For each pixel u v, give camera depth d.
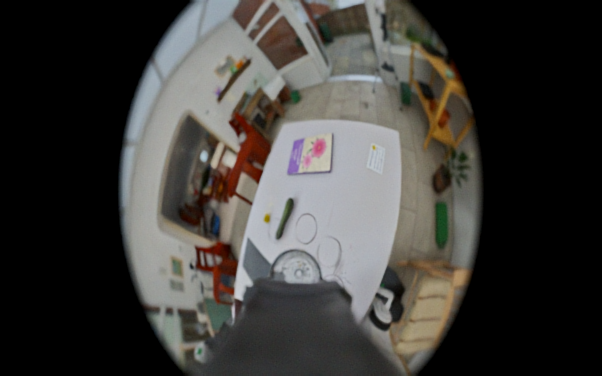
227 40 0.760
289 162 0.592
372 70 1.285
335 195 0.428
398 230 0.683
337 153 0.472
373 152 0.375
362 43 1.842
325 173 0.479
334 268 0.348
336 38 3.331
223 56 0.918
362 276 0.282
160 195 0.575
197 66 0.564
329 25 2.732
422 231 0.476
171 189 1.733
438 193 0.375
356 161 0.413
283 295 0.076
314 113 1.734
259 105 2.077
